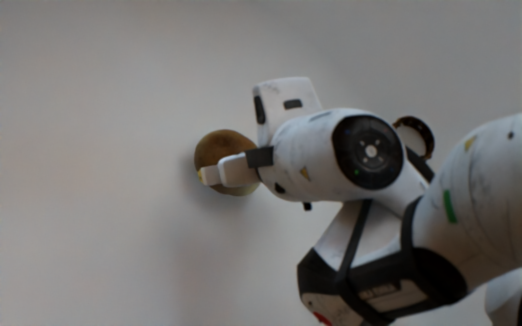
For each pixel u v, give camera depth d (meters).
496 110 1.150
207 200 1.101
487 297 0.743
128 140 1.118
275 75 1.147
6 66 1.140
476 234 0.552
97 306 1.067
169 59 1.148
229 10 1.170
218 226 1.094
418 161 0.765
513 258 0.535
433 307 0.639
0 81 1.134
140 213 1.095
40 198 1.097
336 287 0.727
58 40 1.151
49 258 1.080
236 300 1.072
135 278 1.076
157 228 1.091
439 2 1.192
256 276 1.080
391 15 1.180
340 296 0.727
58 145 1.114
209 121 1.127
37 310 1.064
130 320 1.064
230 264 1.083
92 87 1.135
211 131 1.124
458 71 1.162
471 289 0.605
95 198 1.099
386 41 1.168
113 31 1.156
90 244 1.085
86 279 1.074
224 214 1.098
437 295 0.611
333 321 0.785
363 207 0.760
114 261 1.080
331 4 1.179
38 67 1.140
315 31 1.166
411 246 0.611
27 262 1.078
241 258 1.085
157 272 1.078
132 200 1.099
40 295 1.069
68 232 1.088
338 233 0.777
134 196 1.100
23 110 1.125
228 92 1.138
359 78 1.151
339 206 1.104
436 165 1.123
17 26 1.155
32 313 1.063
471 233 0.557
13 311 1.064
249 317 1.068
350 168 0.708
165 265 1.081
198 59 1.149
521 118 0.494
